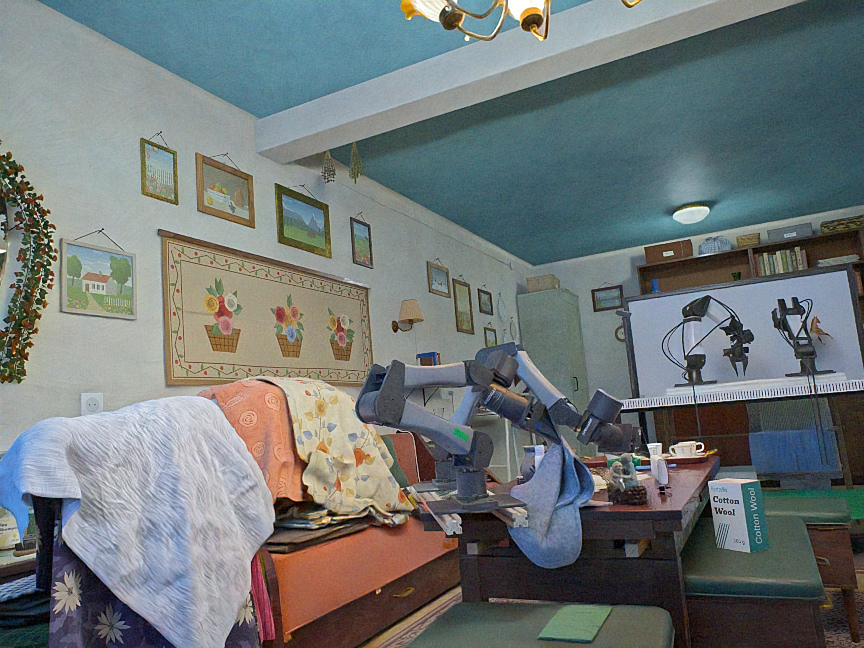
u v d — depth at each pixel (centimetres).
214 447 144.1
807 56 313.7
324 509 229.1
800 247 603.9
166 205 273.4
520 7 172.1
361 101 301.8
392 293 435.2
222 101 309.1
